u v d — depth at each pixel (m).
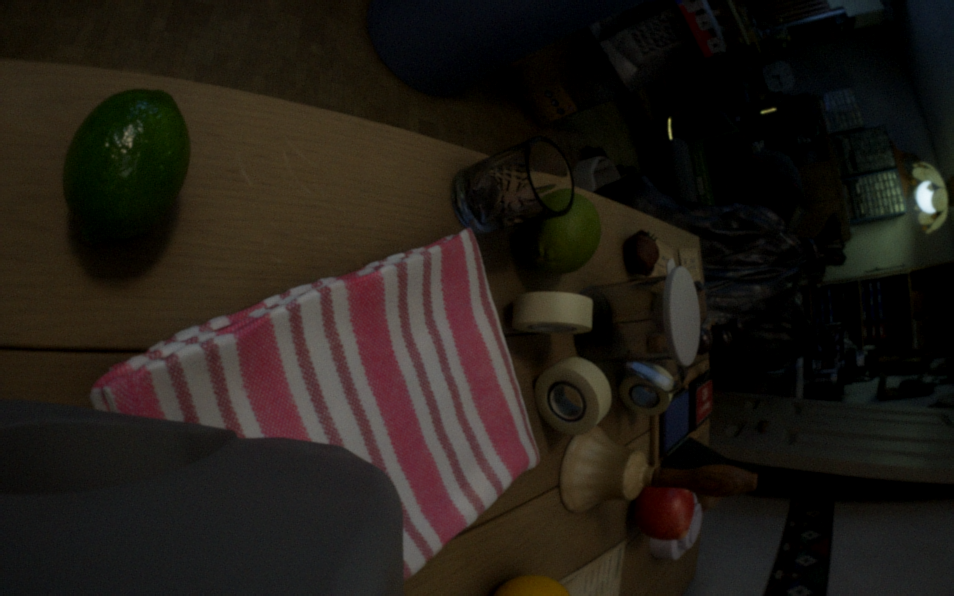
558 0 0.884
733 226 0.830
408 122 1.256
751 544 0.673
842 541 0.532
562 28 0.999
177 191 0.139
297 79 1.006
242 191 0.190
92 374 0.129
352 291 0.204
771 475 0.992
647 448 0.460
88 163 0.102
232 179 0.187
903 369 1.509
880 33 1.898
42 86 0.114
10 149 0.104
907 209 1.930
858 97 2.159
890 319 2.010
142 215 0.123
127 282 0.146
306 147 0.217
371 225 0.242
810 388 1.595
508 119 1.602
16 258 0.107
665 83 2.863
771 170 1.417
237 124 0.190
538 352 0.331
